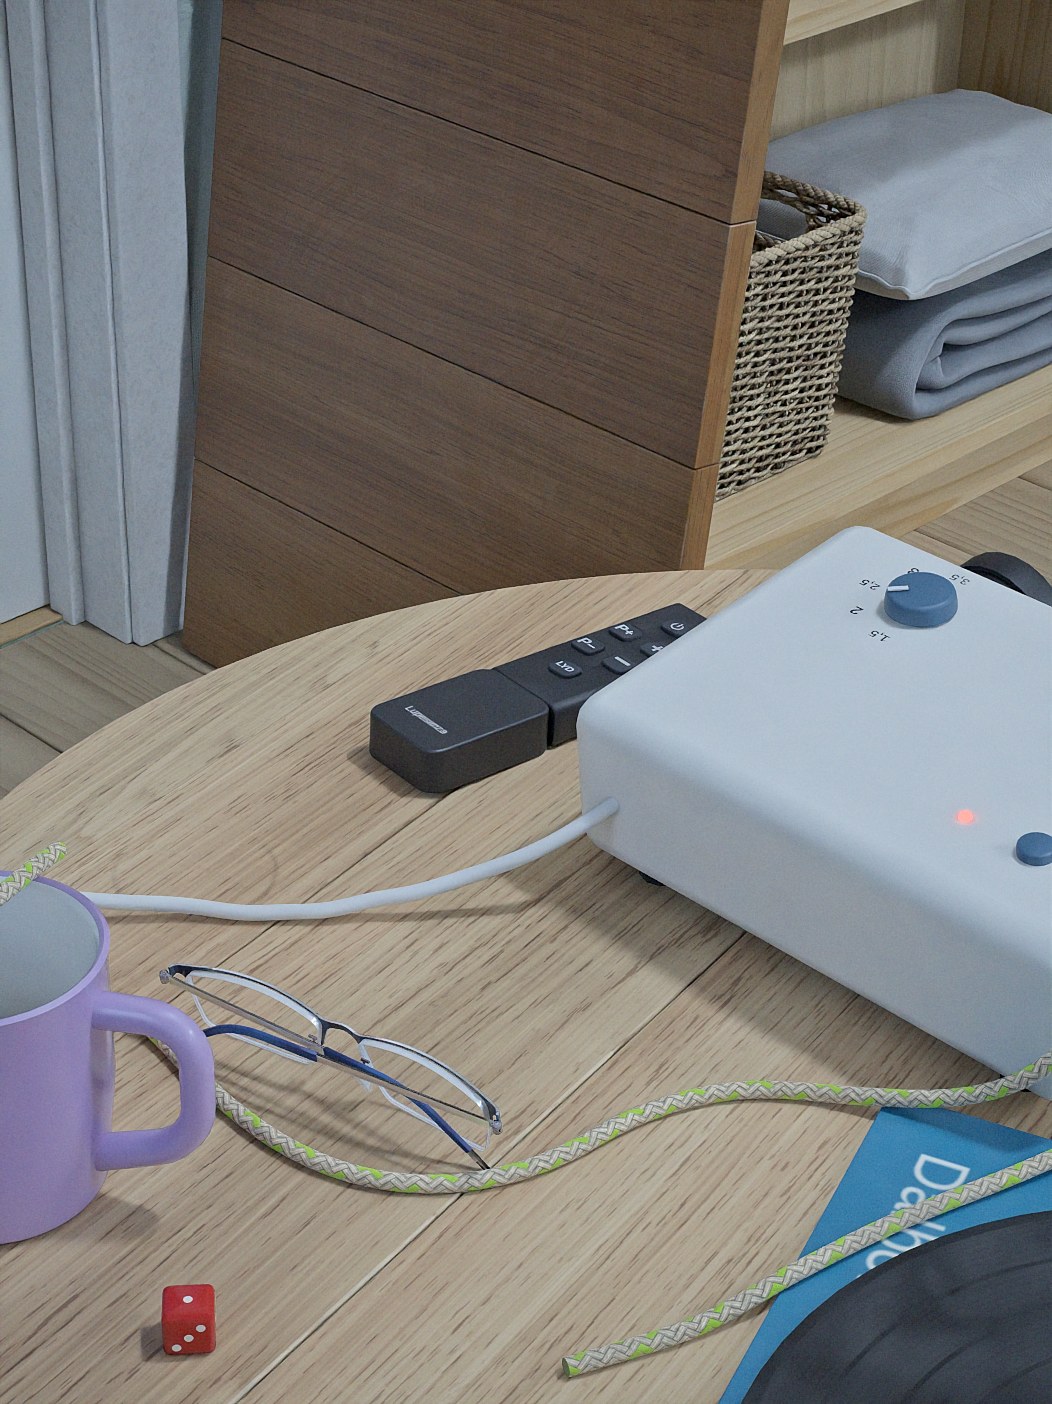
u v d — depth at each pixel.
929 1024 0.964
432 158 1.746
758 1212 0.907
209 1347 0.844
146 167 1.886
